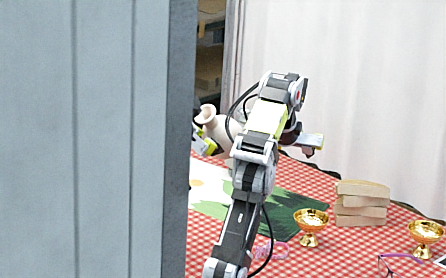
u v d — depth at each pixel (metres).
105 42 0.934
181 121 1.066
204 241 2.076
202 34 4.294
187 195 1.121
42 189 0.934
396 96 2.255
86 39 0.913
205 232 2.117
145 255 1.099
